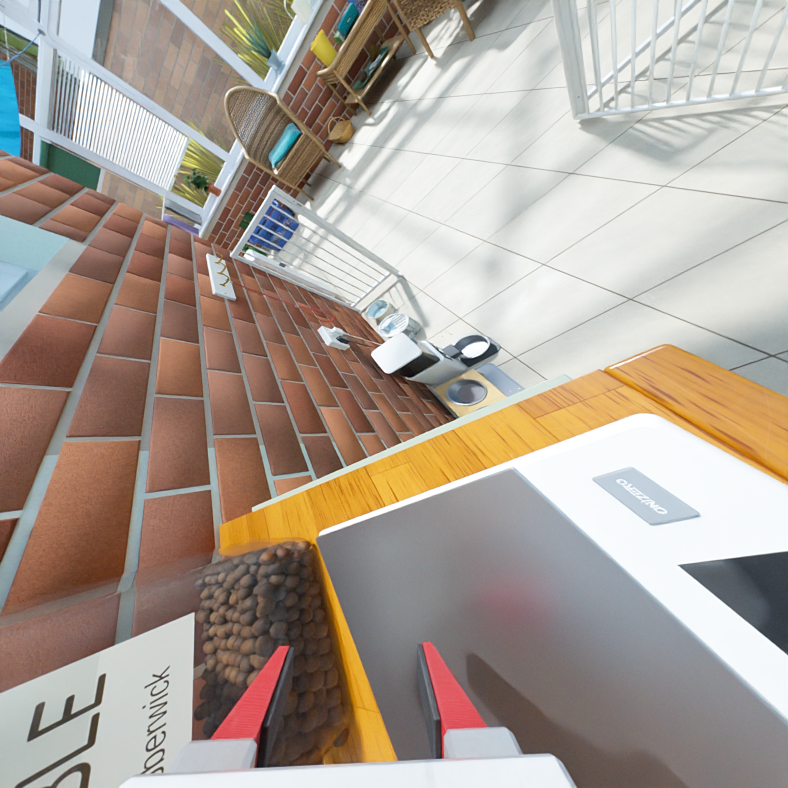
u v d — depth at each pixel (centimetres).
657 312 77.7
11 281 58.0
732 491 7.4
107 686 10.7
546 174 109.9
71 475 28.1
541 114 117.9
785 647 6.4
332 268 208.0
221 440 41.3
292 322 95.9
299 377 68.8
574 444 10.0
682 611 7.5
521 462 11.0
